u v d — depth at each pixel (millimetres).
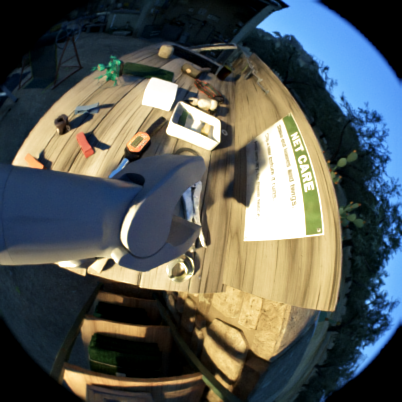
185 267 300
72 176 61
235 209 410
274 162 312
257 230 304
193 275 317
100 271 205
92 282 728
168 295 854
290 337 193
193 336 422
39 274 462
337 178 1400
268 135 354
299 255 195
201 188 371
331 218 161
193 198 351
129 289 862
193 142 409
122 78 342
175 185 106
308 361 2207
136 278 252
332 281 123
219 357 262
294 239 216
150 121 363
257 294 238
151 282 265
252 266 282
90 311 626
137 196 87
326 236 161
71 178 59
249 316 277
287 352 187
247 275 284
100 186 75
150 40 1885
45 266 525
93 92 277
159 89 334
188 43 2672
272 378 130
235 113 617
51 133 195
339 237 139
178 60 557
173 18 1587
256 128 422
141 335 422
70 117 230
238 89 685
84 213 59
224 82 712
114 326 379
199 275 325
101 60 1091
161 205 98
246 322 273
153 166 115
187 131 364
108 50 1183
